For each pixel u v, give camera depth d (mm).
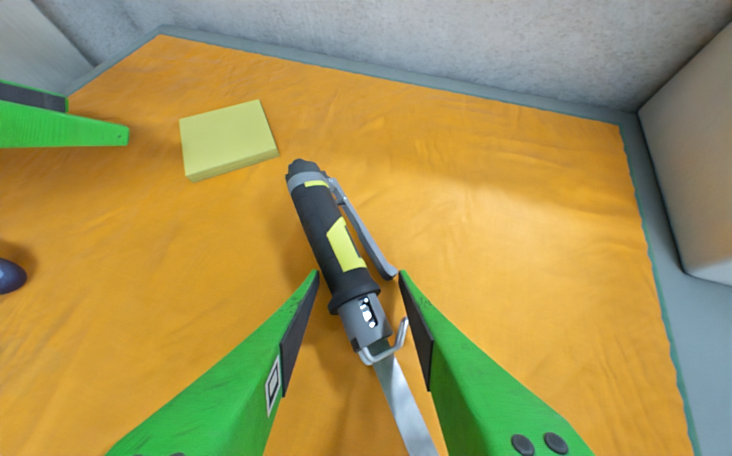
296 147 241
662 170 223
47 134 116
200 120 241
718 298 178
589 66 260
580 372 154
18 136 108
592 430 140
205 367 152
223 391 66
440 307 171
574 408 145
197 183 218
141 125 253
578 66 263
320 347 158
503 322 167
